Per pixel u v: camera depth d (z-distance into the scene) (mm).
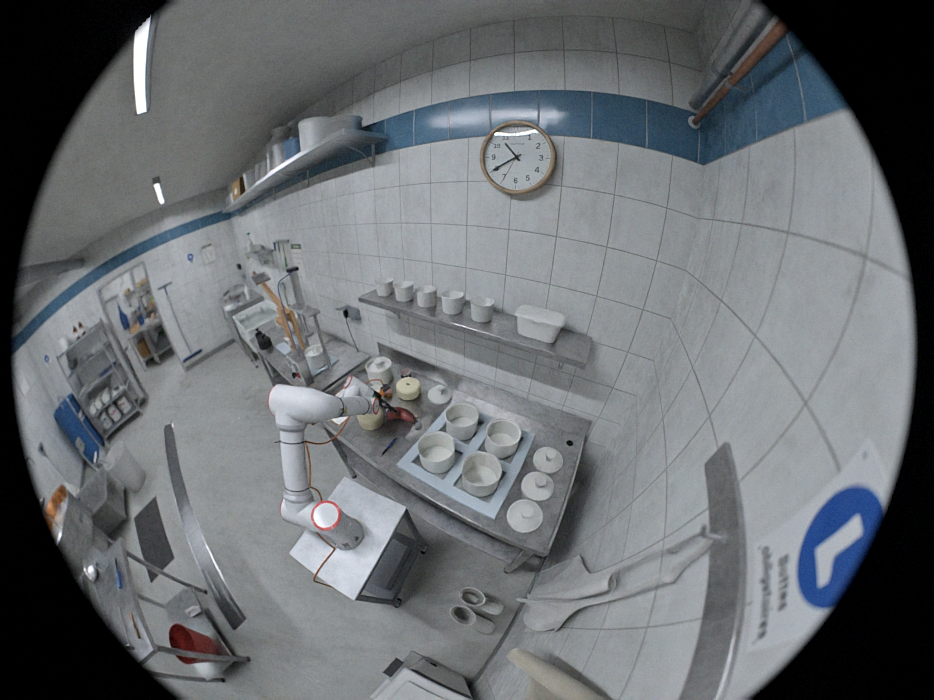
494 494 963
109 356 1179
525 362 1231
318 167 1305
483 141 780
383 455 1135
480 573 1221
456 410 1329
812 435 82
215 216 2505
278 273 2329
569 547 927
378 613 927
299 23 265
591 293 913
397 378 1640
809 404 100
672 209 599
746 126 166
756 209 228
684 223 595
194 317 2684
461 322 1070
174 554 636
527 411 1344
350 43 514
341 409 778
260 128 1111
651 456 592
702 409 399
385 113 915
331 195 1368
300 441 703
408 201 1127
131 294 2917
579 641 304
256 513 1321
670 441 508
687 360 551
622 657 153
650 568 298
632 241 736
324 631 725
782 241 165
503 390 1373
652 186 601
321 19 291
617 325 909
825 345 83
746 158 214
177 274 2205
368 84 845
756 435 196
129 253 1264
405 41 585
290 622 697
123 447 813
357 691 400
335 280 1752
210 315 2969
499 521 872
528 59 534
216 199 2394
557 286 975
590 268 870
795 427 116
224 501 1295
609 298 881
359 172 1176
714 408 349
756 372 235
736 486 192
